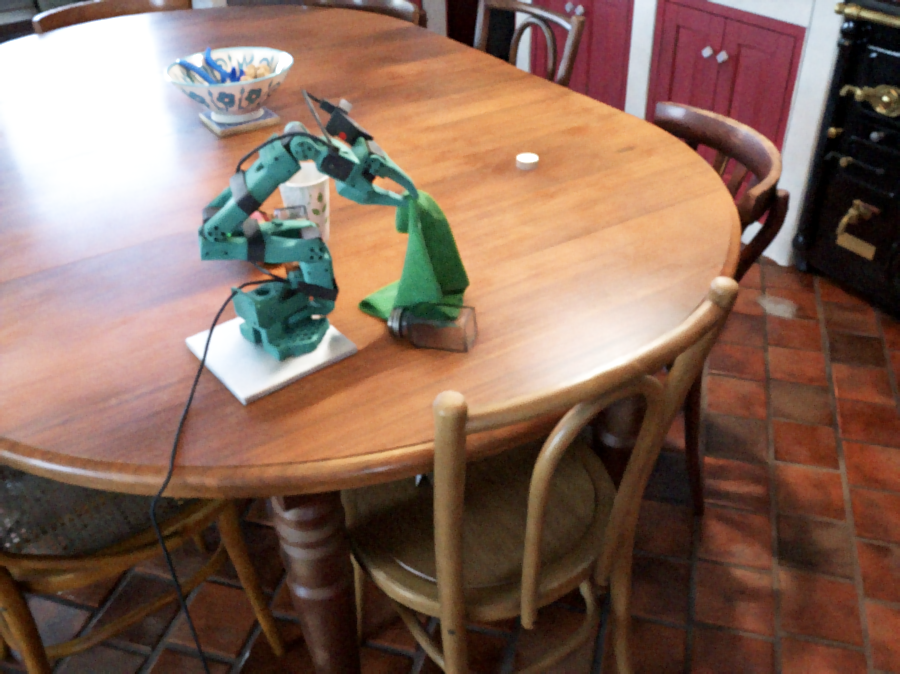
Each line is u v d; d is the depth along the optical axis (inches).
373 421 35.75
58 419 36.33
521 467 49.96
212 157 60.91
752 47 98.87
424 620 62.24
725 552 66.91
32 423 36.14
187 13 98.84
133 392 37.82
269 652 60.27
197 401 37.17
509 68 77.10
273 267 47.07
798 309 96.17
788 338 91.43
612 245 48.26
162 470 33.71
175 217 52.76
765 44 97.02
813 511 70.27
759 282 101.31
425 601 42.21
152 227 51.68
